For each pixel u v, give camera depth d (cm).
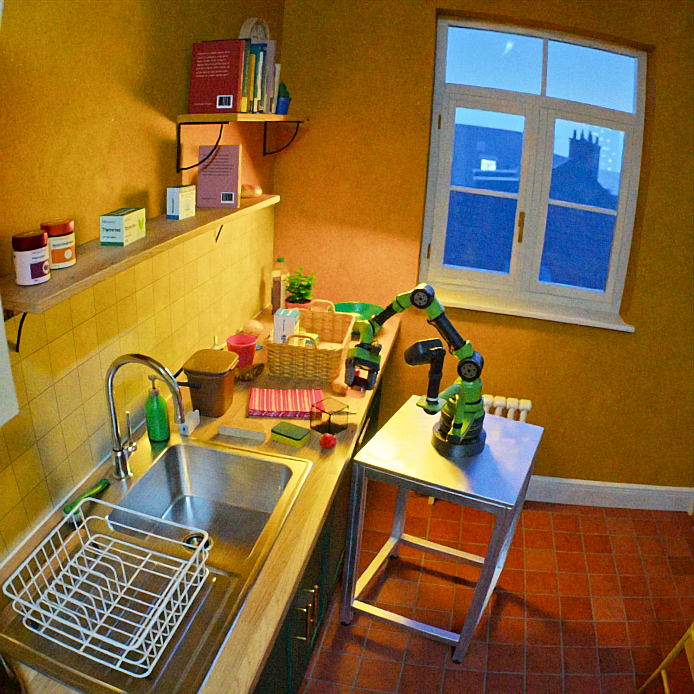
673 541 245.1
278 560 116.5
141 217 129.1
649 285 235.2
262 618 100.1
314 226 259.7
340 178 249.4
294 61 233.5
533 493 283.2
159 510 149.1
